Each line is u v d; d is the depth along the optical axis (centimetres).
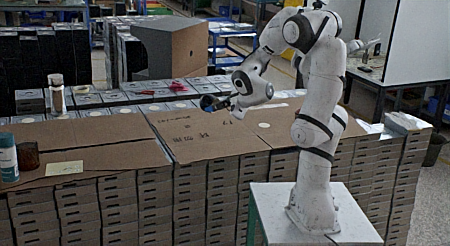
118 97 285.7
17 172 172.5
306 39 145.4
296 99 268.6
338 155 225.8
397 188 251.0
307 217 159.0
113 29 490.1
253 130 224.7
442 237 319.9
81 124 222.1
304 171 162.2
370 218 251.5
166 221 202.7
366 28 512.8
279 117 241.6
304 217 160.7
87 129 216.8
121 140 207.3
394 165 243.9
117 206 190.8
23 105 279.0
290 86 605.7
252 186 184.9
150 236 202.5
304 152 163.0
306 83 434.4
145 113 241.1
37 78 457.1
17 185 170.8
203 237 213.8
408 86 404.2
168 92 298.1
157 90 300.8
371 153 233.7
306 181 162.8
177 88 302.2
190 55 420.1
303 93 281.1
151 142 206.5
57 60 457.9
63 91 229.2
